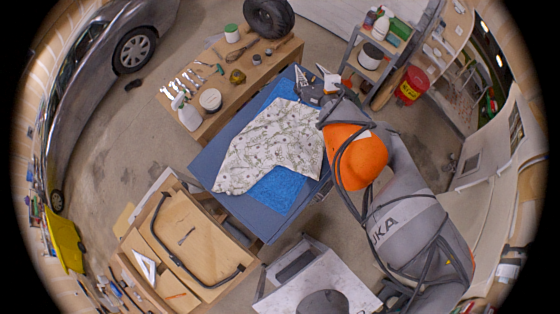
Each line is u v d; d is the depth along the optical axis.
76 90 1.227
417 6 1.119
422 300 0.161
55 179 1.186
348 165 0.377
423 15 1.151
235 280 0.858
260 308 0.726
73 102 1.260
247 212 0.792
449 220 0.228
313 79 0.937
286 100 0.917
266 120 0.881
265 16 1.172
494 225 0.366
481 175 1.132
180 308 0.760
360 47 1.594
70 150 1.521
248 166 0.832
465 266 0.153
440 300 0.124
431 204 0.244
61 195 1.420
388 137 0.400
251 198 0.807
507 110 0.628
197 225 0.902
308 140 0.853
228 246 0.879
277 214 0.791
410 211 0.250
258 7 1.009
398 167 0.374
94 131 1.869
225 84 1.146
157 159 1.785
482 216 0.572
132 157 1.786
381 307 1.229
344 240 1.611
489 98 1.707
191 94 1.122
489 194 0.588
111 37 1.315
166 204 0.924
